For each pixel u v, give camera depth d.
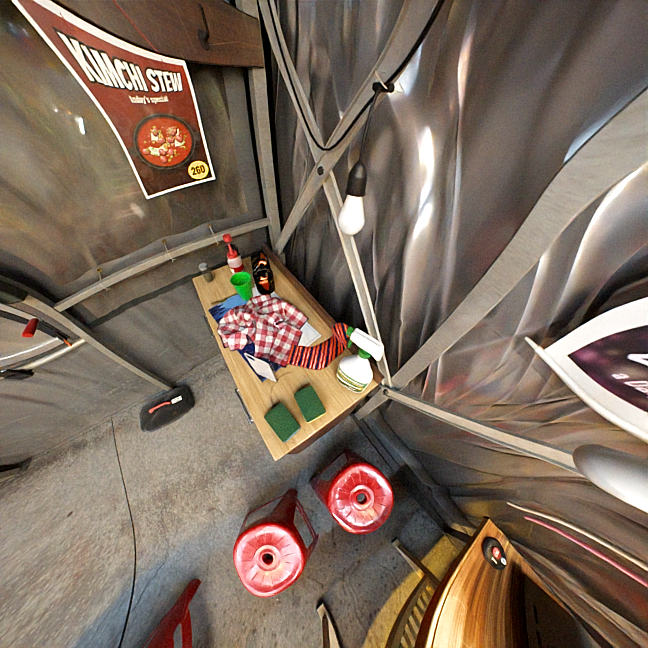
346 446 1.249
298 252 2.474
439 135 0.473
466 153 0.445
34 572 0.755
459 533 0.823
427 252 0.717
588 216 0.300
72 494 0.888
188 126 0.465
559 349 0.263
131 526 0.837
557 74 0.270
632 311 0.176
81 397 0.935
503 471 0.797
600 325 0.200
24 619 0.706
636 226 0.270
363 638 0.670
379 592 0.754
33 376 0.698
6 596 0.735
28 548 0.789
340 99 1.795
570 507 0.960
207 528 0.906
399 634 0.498
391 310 1.045
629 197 0.265
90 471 0.964
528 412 0.591
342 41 1.357
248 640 0.657
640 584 0.841
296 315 0.773
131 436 1.152
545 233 0.193
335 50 1.384
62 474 0.936
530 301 0.486
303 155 2.103
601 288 0.324
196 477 1.071
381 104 1.627
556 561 0.832
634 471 0.163
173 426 1.237
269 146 0.692
